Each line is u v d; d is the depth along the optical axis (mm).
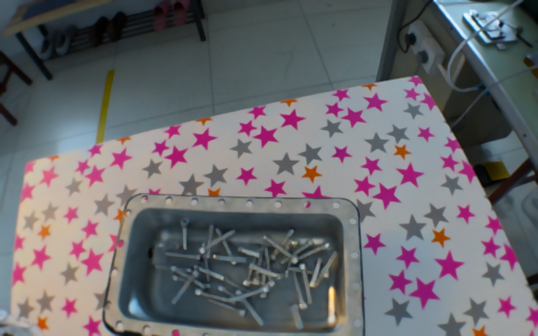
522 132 652
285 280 454
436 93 1097
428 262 467
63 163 553
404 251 478
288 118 608
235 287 439
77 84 1728
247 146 575
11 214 1279
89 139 1516
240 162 558
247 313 428
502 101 699
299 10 2048
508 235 1265
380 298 441
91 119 1585
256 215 435
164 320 403
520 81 711
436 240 486
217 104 1629
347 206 431
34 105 1649
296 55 1816
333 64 1779
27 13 1462
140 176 541
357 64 1781
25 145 1496
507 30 798
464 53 832
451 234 490
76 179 535
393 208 515
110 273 375
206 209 427
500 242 480
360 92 642
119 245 475
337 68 1763
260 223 458
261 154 567
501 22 790
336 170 551
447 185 536
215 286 447
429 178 543
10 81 1772
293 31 1931
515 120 668
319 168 553
